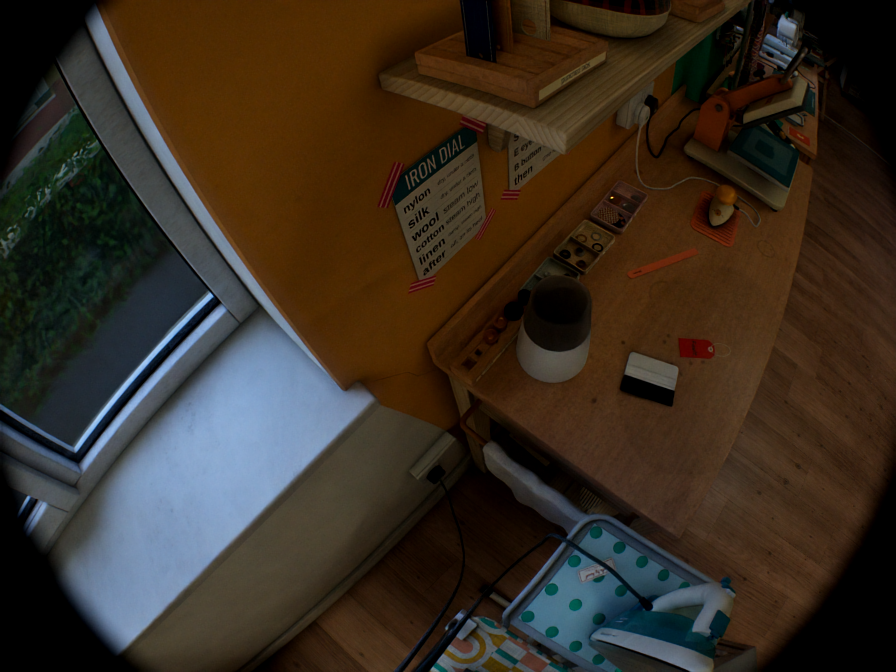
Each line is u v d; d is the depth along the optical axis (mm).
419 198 518
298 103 320
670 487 598
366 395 626
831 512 1104
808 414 1369
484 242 711
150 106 219
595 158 889
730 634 974
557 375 704
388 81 359
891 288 1580
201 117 259
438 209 561
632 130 988
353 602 1274
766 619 956
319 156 373
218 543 515
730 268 804
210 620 671
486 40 286
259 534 653
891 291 1570
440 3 355
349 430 609
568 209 878
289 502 677
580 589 532
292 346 687
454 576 1304
